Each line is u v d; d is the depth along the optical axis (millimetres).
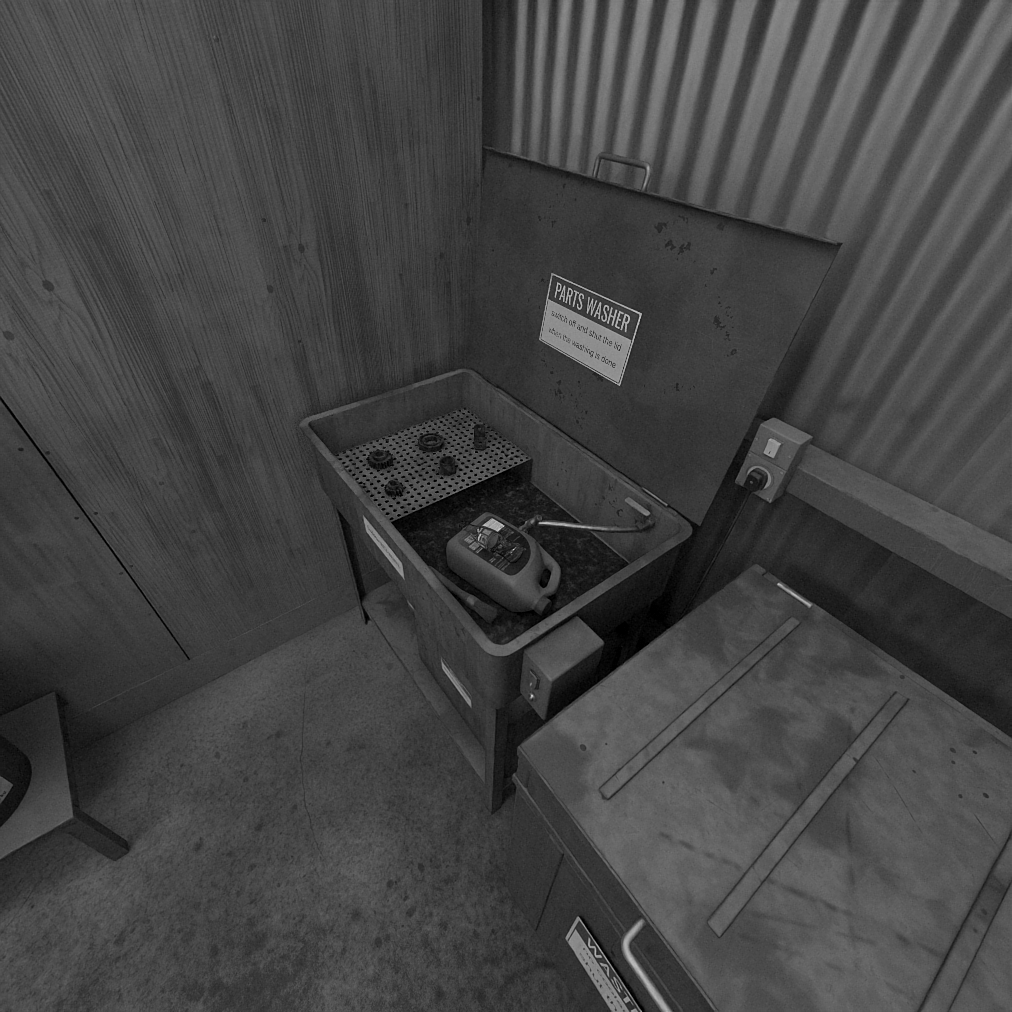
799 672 940
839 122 877
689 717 865
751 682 922
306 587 1906
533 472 1620
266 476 1551
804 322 1037
